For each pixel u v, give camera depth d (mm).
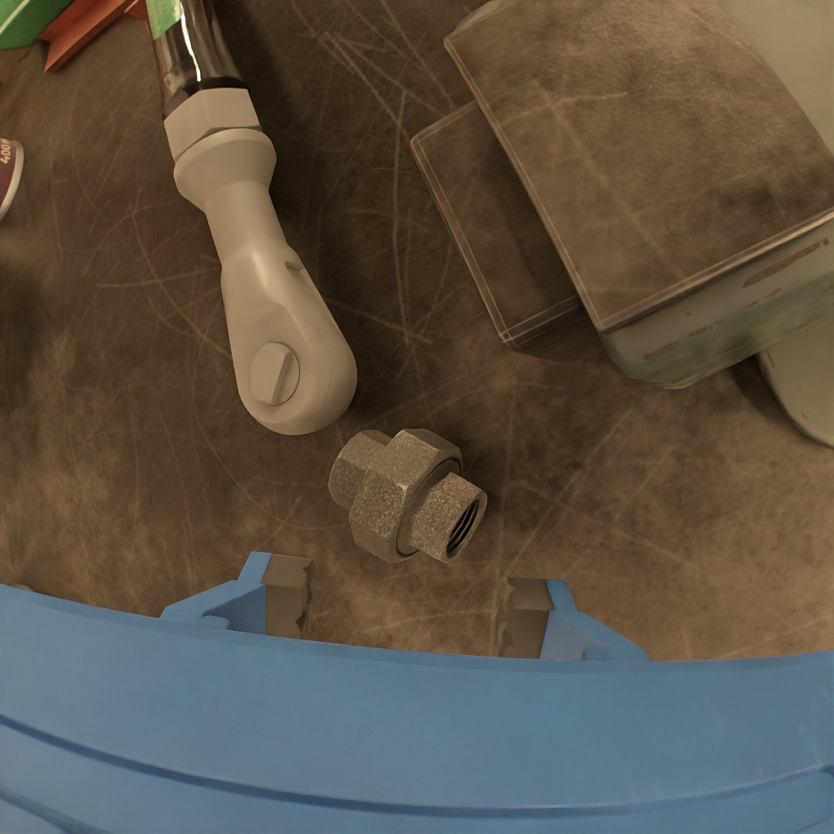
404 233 249
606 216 118
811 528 188
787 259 105
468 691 106
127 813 73
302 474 270
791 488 191
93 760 81
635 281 116
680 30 108
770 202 104
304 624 156
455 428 241
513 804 82
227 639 112
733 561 200
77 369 335
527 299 140
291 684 103
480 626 238
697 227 110
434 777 87
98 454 327
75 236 338
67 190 344
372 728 95
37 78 379
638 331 121
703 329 116
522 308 141
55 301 345
